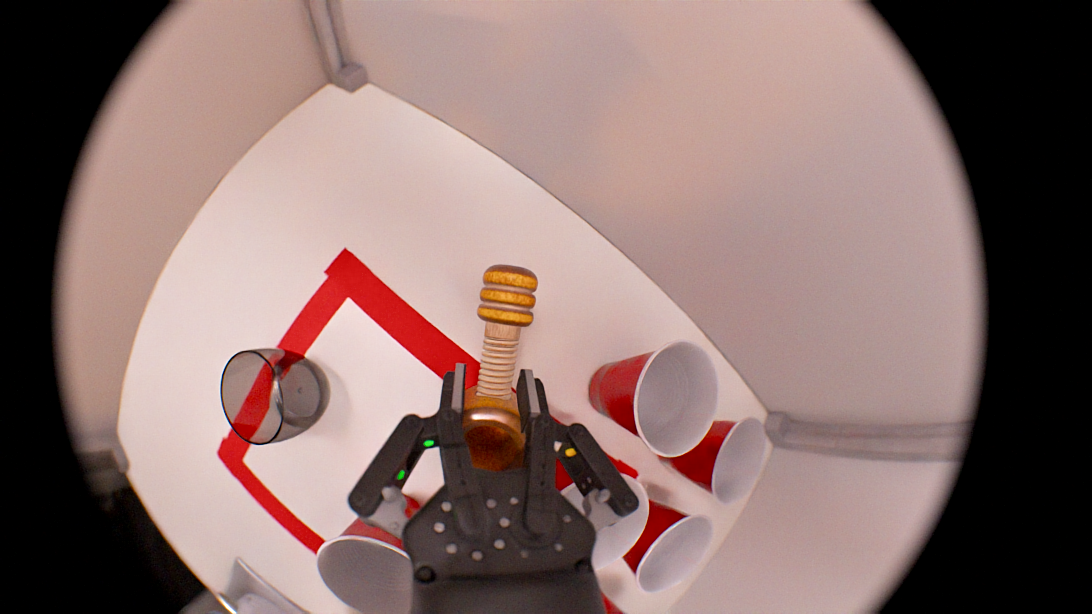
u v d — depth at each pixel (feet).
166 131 0.323
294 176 0.893
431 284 0.946
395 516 0.304
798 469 0.903
